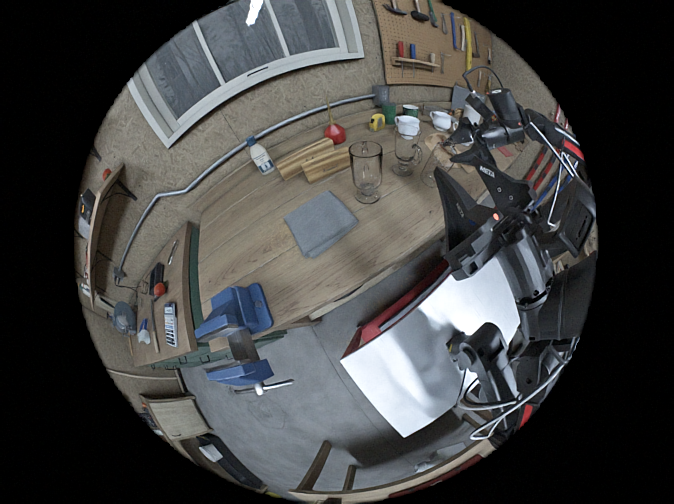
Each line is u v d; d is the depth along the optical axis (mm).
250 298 326
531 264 56
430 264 1144
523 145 454
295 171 516
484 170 117
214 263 426
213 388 864
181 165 389
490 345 125
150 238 463
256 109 414
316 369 944
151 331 328
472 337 159
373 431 589
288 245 398
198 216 611
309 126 583
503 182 99
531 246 57
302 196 469
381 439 522
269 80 338
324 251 372
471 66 324
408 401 198
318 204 426
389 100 551
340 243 373
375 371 252
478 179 383
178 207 501
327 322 1105
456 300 279
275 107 444
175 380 807
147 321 343
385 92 505
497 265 279
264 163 528
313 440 584
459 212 110
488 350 122
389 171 454
